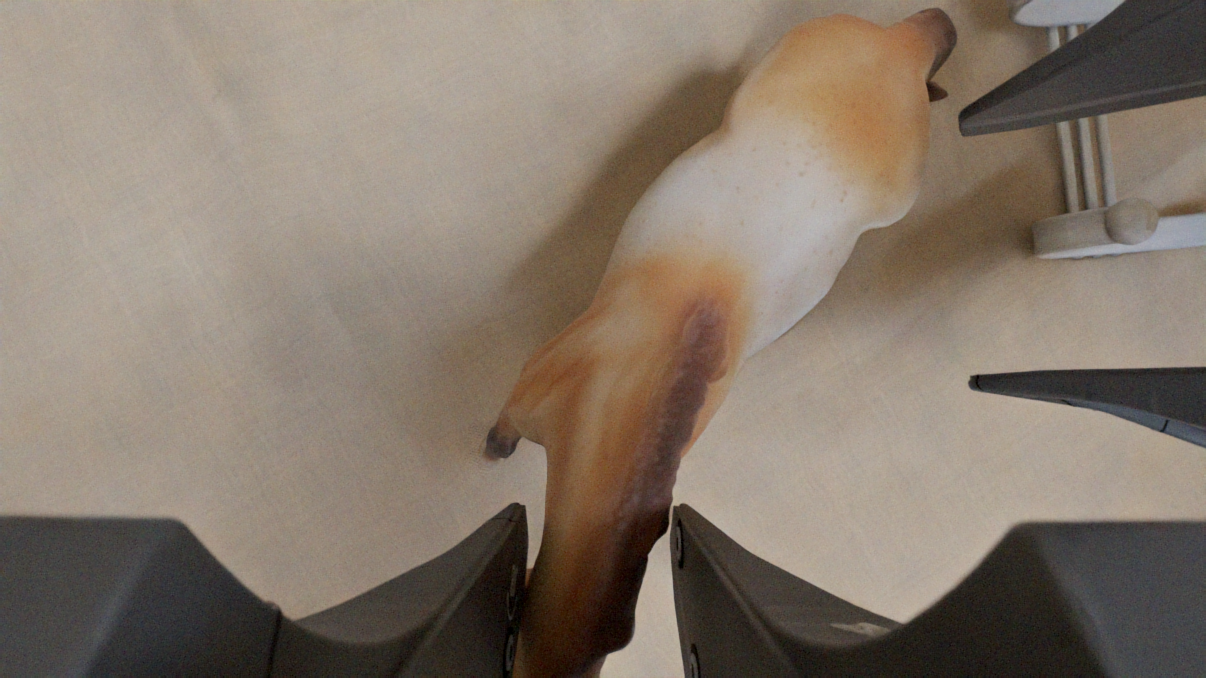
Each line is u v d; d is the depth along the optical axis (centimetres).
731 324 16.1
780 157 16.4
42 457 25.2
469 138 28.0
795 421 29.0
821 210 16.6
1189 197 32.3
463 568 9.5
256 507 26.1
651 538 13.1
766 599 8.3
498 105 28.2
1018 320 30.7
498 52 28.1
